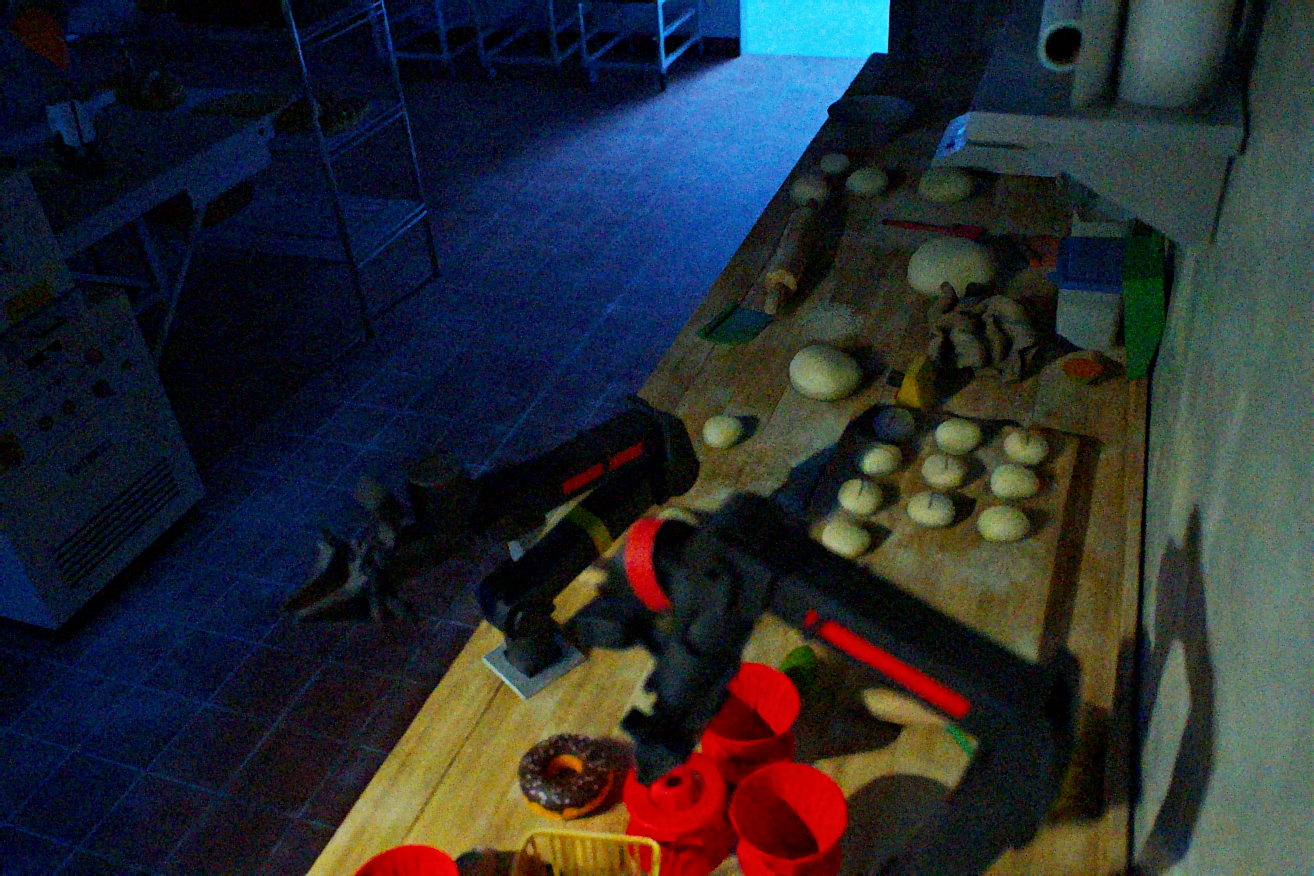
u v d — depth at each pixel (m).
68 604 2.735
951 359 1.862
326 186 5.119
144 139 3.083
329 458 3.360
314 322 4.063
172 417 2.965
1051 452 1.638
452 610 2.791
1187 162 1.154
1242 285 0.951
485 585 1.312
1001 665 0.745
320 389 3.684
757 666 1.252
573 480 1.279
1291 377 0.692
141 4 3.686
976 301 1.986
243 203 4.194
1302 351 0.673
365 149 5.477
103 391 2.714
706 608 0.822
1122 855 1.054
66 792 2.406
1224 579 0.812
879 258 2.230
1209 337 1.112
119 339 2.759
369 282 4.298
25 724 2.572
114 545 2.844
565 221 4.642
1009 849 1.145
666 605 0.860
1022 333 1.846
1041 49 1.198
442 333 3.938
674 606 0.856
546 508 1.264
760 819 1.139
